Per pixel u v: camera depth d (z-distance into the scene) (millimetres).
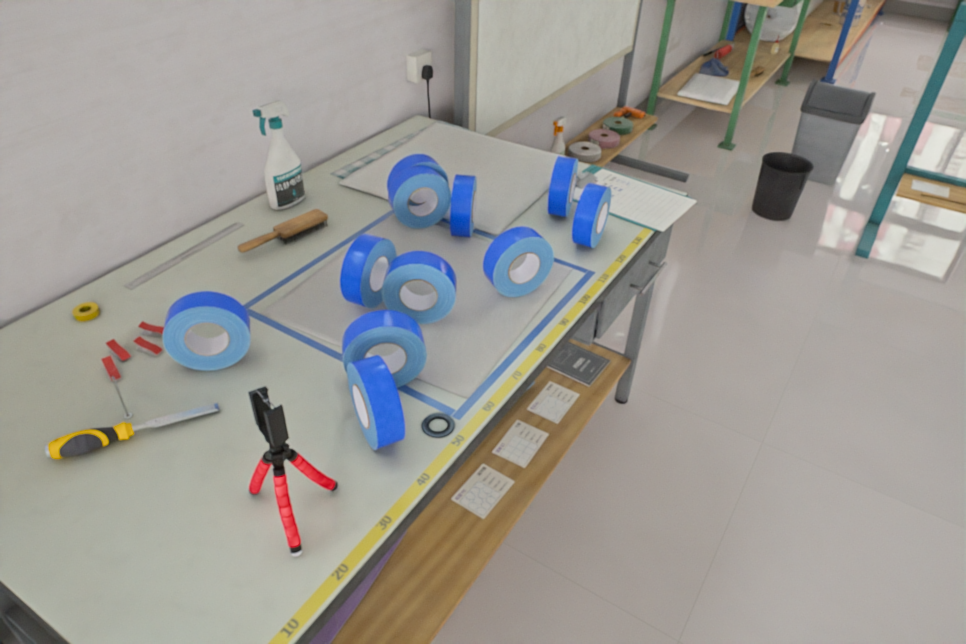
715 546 1971
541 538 1973
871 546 1988
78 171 1445
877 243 3319
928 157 4120
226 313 1246
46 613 931
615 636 1754
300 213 1787
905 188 3088
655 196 1914
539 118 3205
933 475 2202
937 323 2833
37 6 1270
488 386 1303
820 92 3599
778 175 3310
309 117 1955
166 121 1577
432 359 1356
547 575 1882
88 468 1123
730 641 1754
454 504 1805
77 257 1511
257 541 1028
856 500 2114
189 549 1013
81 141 1428
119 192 1541
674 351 2640
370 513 1073
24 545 1010
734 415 2383
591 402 2116
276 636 916
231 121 1731
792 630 1782
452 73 2477
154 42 1486
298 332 1410
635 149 4076
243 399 1256
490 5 2287
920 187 3099
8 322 1433
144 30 1457
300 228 1670
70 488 1091
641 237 1746
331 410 1242
